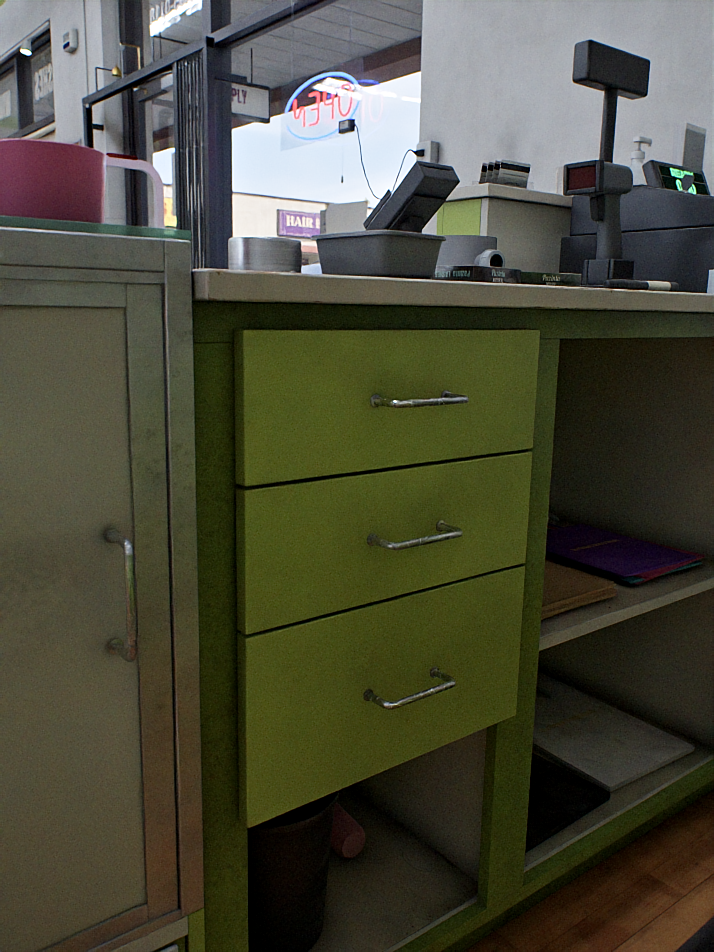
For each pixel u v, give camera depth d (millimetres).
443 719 955
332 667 836
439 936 1056
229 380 730
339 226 3486
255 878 968
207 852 803
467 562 935
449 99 2784
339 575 821
